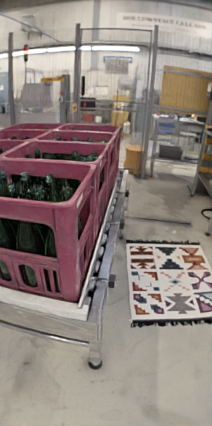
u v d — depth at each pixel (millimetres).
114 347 1122
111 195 1251
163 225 2261
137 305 1389
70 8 5644
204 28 5413
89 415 770
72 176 758
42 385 888
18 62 6804
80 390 887
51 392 860
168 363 1030
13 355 1014
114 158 1293
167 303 1405
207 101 2737
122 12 5571
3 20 5933
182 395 855
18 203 492
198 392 859
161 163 4141
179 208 2601
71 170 748
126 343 1147
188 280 1592
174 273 1658
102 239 938
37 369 964
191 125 2954
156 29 2296
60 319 622
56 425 703
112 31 5973
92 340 663
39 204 485
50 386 889
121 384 927
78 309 607
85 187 640
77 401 832
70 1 5487
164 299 1435
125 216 2388
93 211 772
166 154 3313
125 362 1041
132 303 1403
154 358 1062
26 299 620
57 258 562
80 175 752
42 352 1058
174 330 1222
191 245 1975
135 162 3428
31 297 629
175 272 1667
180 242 2018
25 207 505
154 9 5370
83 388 899
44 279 618
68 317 616
